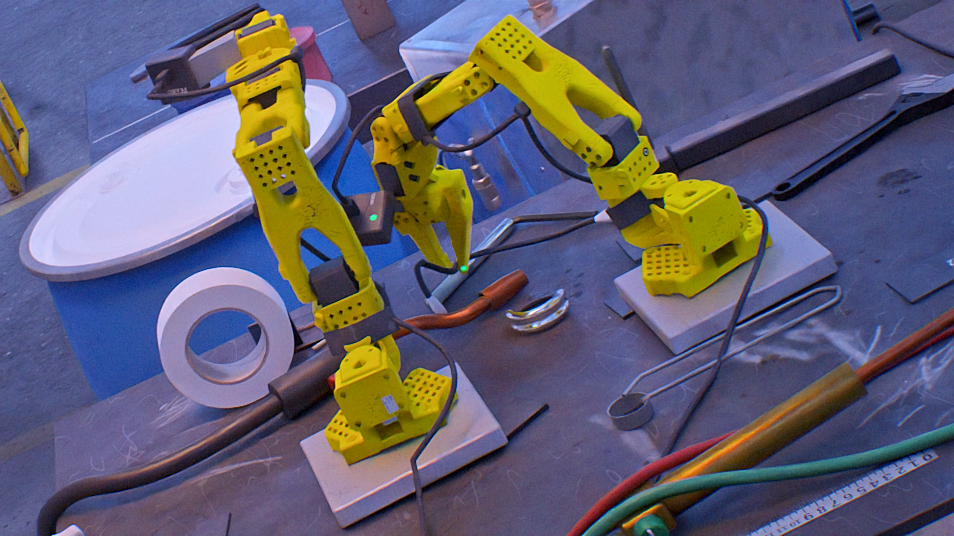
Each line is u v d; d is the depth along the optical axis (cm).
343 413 203.3
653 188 208.8
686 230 203.0
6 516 449.0
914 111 220.8
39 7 764.9
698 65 300.9
